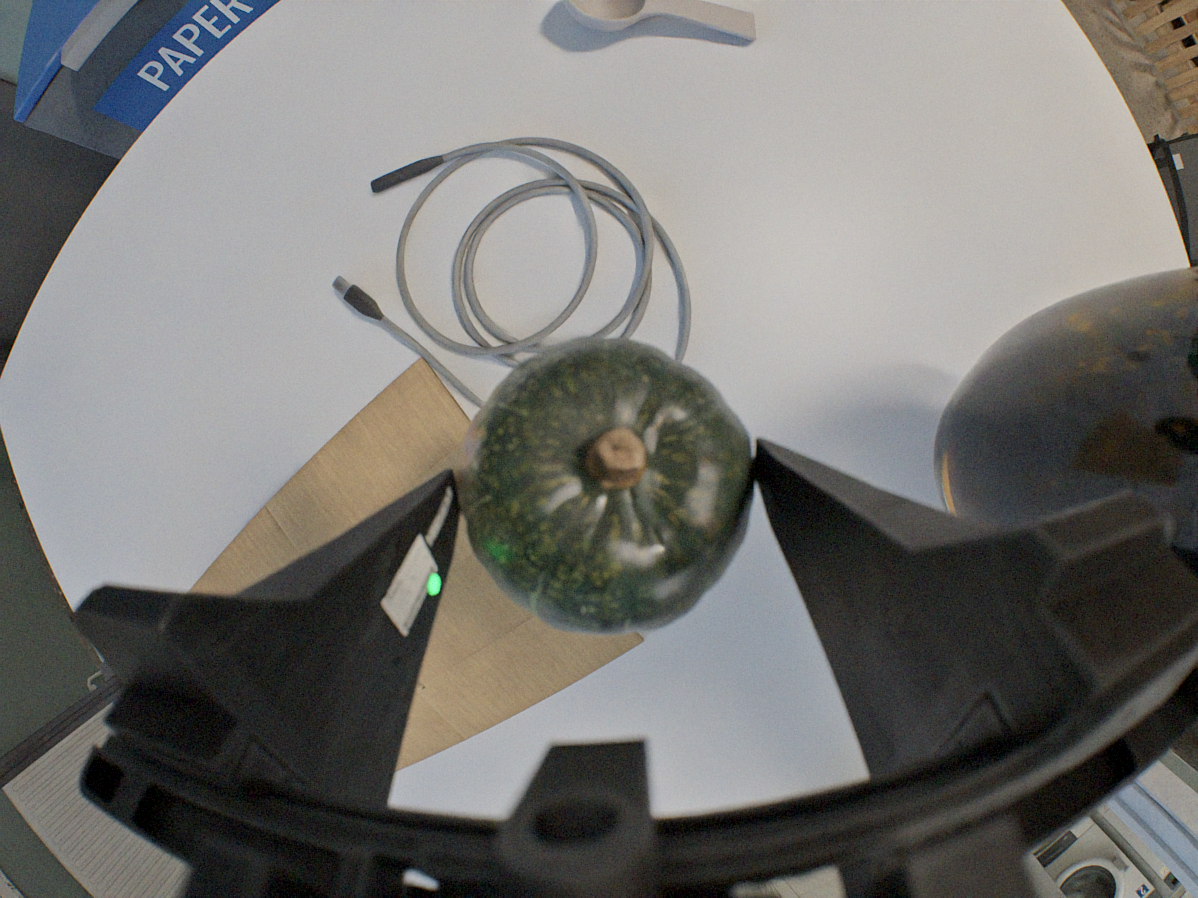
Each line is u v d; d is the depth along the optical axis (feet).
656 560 0.293
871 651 0.210
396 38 0.719
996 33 0.639
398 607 0.273
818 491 0.255
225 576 0.897
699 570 0.304
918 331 0.788
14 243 1.656
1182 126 2.134
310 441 0.853
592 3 0.685
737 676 0.905
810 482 0.263
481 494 0.316
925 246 0.760
